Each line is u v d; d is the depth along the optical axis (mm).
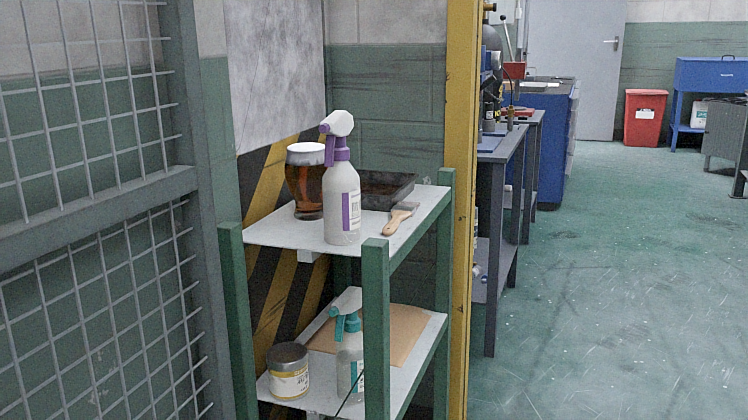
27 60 732
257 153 1269
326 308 1633
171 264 1031
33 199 759
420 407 1815
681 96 5474
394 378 1309
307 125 1484
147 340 990
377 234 1162
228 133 1159
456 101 1493
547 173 3922
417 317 1575
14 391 758
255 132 1253
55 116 779
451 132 1521
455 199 1571
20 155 735
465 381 1826
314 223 1231
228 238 1097
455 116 1505
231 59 1149
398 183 1473
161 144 897
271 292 1386
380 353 1055
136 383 974
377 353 1057
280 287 1426
